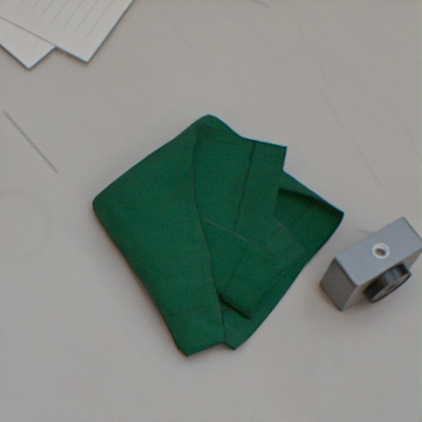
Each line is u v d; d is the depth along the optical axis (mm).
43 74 756
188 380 680
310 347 687
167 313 677
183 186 693
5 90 752
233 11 775
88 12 769
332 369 682
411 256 667
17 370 681
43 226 716
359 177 729
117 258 708
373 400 676
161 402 675
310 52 763
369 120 745
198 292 677
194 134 694
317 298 699
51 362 683
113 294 699
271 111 747
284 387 678
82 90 752
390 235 665
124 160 733
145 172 690
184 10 775
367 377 681
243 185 713
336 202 723
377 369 683
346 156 735
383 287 664
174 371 682
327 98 750
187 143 691
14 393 676
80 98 750
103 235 714
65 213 719
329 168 732
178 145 692
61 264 707
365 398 676
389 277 663
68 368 682
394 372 682
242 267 684
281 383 679
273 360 684
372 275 656
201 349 673
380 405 674
